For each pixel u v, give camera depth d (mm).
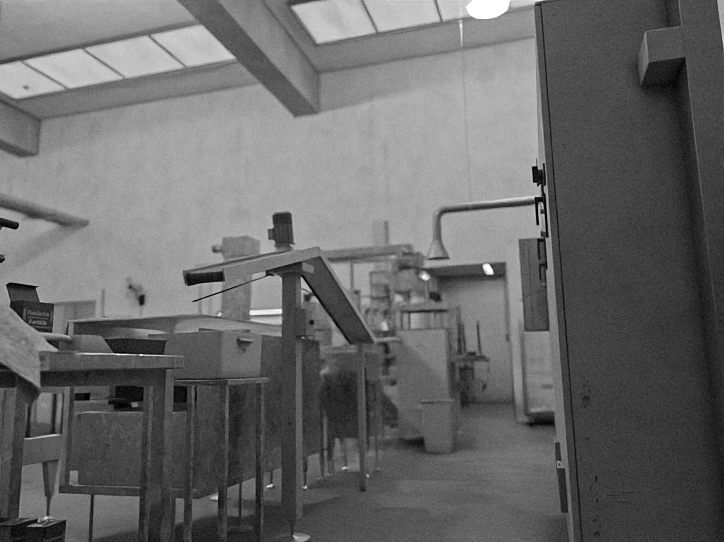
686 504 1689
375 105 10239
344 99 10423
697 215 1717
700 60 1716
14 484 1971
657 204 1830
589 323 1833
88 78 10636
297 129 10594
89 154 11821
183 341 2165
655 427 1740
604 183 1884
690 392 1728
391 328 7154
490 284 14380
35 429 9470
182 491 2555
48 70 10327
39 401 10701
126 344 1751
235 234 10625
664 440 1728
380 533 3057
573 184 1910
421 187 9784
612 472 1754
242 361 2258
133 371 1901
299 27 9215
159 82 10857
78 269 11472
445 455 5703
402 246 6859
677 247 1796
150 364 1757
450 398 6517
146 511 2123
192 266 10773
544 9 2025
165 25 9083
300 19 8944
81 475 2707
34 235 11901
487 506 3593
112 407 2970
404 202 9827
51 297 11552
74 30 9161
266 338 3256
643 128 1876
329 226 10138
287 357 3081
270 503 3805
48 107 11768
